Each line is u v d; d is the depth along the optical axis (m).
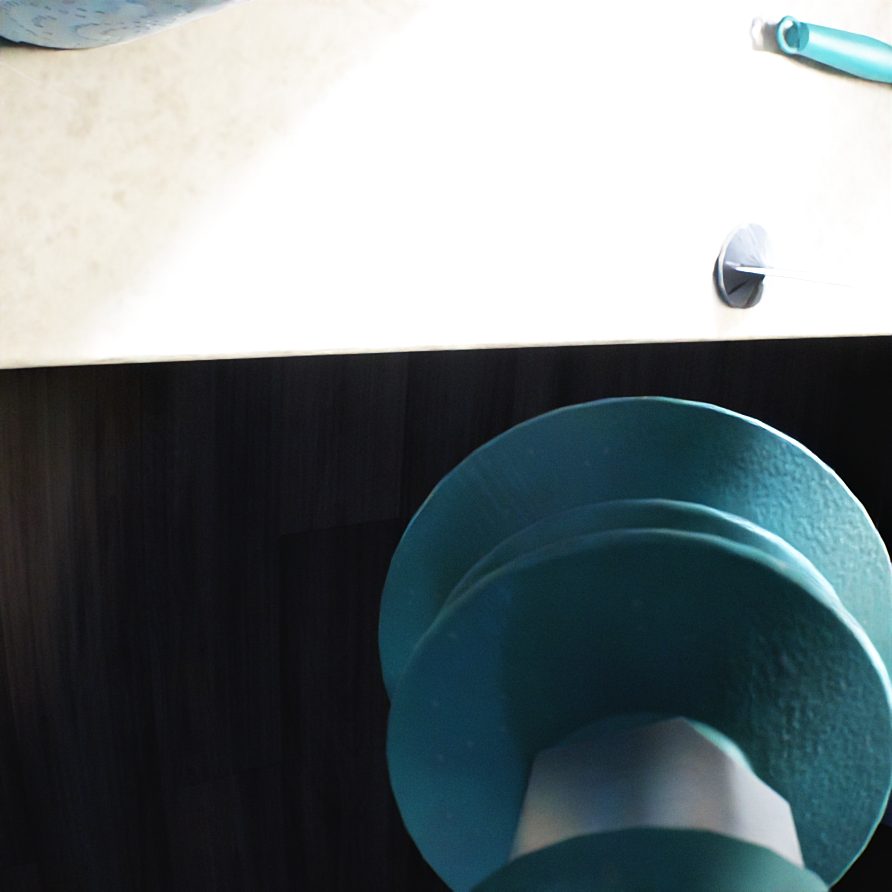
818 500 0.058
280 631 1.328
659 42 0.402
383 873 1.523
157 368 1.150
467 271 0.358
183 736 1.243
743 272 0.452
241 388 1.233
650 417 0.058
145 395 1.145
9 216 0.246
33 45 0.241
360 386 1.355
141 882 1.219
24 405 1.041
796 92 0.469
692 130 0.424
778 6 0.450
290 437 1.294
